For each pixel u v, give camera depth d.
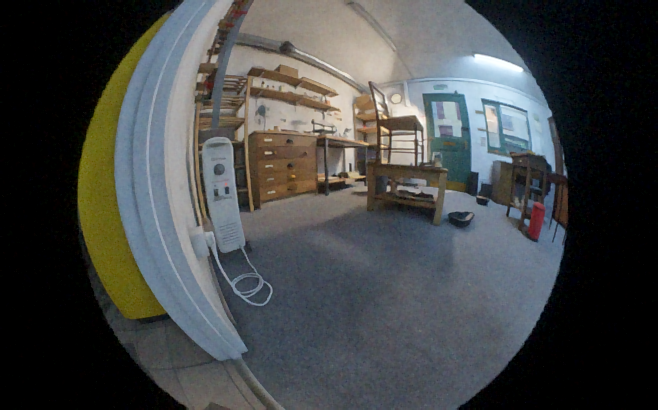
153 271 0.119
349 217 1.322
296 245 0.886
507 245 0.485
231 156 0.586
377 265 0.666
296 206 1.706
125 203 0.083
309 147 1.934
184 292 0.153
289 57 1.823
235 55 1.229
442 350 0.187
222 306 0.342
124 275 0.120
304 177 1.963
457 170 2.321
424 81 2.203
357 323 0.376
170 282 0.136
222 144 0.543
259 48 1.416
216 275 0.563
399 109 2.880
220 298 0.381
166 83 0.089
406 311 0.384
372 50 1.667
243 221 1.268
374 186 1.412
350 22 1.025
